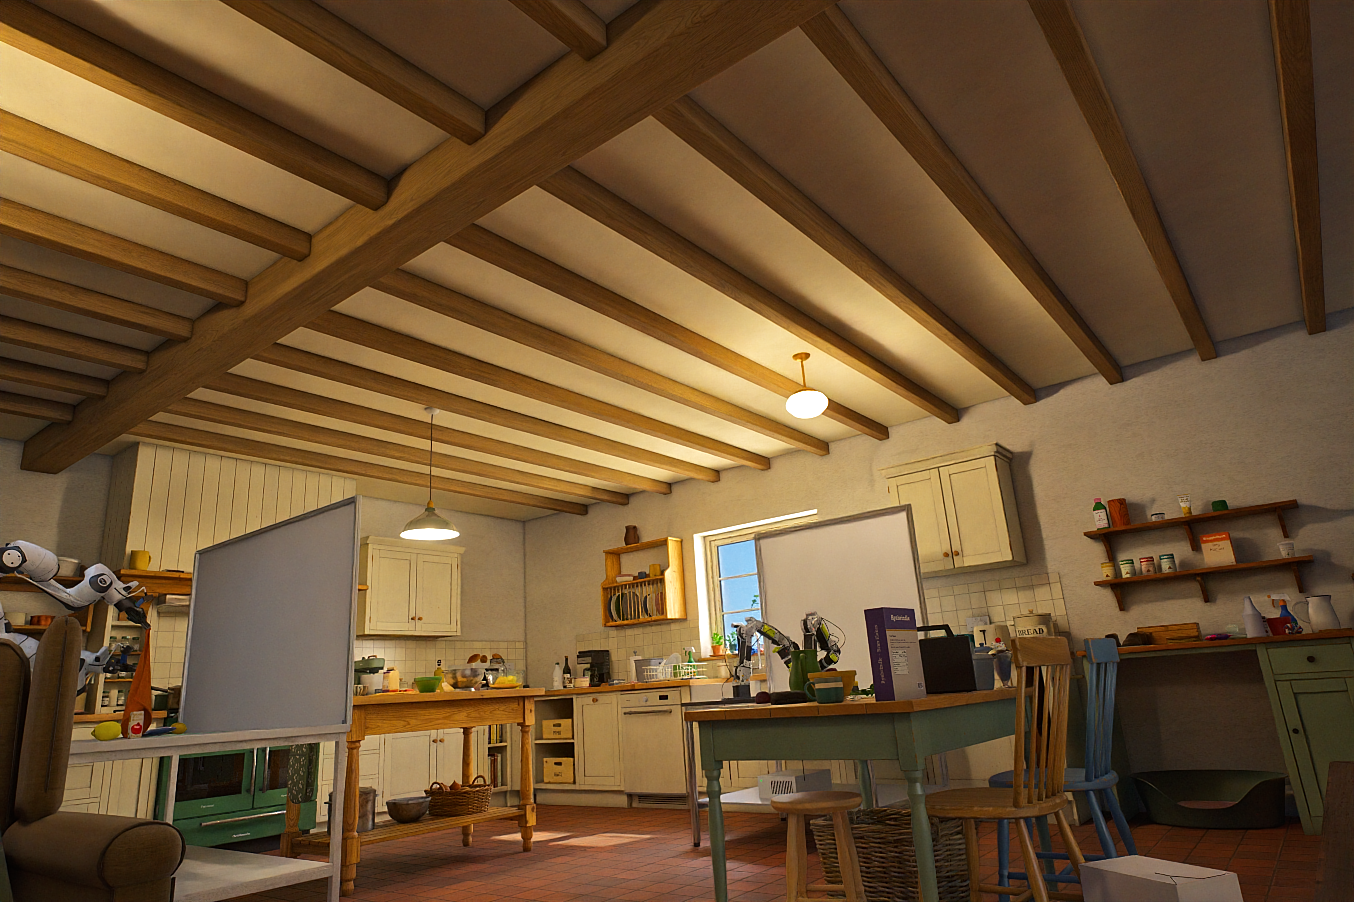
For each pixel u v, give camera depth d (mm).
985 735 2802
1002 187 3204
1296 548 4494
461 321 3813
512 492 7228
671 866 4045
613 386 4983
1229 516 4655
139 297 3601
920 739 2373
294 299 3321
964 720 2684
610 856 4405
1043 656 2311
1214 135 2971
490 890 3776
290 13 2102
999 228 3308
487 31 2305
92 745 2839
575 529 7994
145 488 5357
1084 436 5273
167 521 5416
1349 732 3799
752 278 3785
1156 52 2549
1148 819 4458
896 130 2676
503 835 5361
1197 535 4791
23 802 1821
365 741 5998
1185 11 2396
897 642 2476
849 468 6273
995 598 5422
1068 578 5178
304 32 2147
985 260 3760
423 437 5395
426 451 5953
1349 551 4353
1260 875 3166
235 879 3185
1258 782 4027
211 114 2441
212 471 5714
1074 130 2893
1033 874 2173
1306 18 2320
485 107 2597
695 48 2164
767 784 4557
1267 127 2946
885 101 2539
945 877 2777
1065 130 2890
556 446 6076
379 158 2803
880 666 2441
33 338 3745
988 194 3245
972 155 2995
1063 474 5310
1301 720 3914
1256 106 2829
